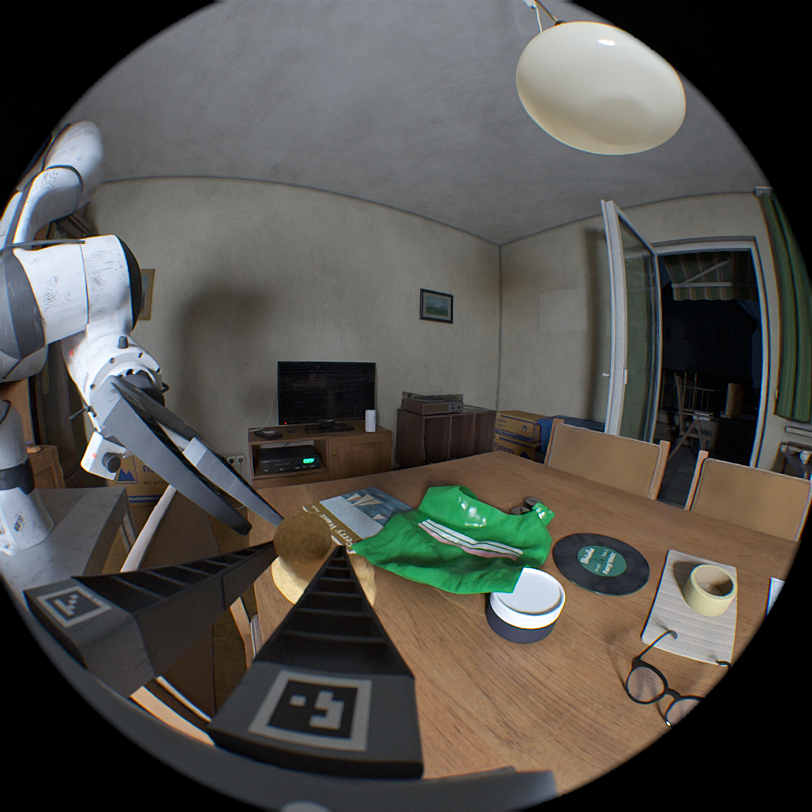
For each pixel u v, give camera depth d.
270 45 0.581
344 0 0.375
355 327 2.353
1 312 0.076
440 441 2.501
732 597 0.136
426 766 0.102
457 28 0.535
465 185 1.910
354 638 0.055
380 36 0.616
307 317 2.152
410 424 2.407
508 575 0.279
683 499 1.690
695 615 0.170
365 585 0.166
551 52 0.153
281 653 0.051
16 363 0.203
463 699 0.173
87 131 0.122
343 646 0.053
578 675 0.171
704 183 0.886
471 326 2.956
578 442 0.811
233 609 0.477
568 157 1.317
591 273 2.115
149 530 0.226
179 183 1.481
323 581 0.093
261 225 1.867
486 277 2.996
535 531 0.437
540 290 2.640
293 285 2.064
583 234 2.109
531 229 2.507
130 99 0.535
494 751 0.109
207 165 1.436
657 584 0.262
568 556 0.379
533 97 0.246
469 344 2.968
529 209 2.127
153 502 1.605
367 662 0.052
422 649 0.240
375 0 0.388
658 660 0.141
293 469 1.799
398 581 0.357
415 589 0.341
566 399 2.466
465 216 2.438
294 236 2.004
